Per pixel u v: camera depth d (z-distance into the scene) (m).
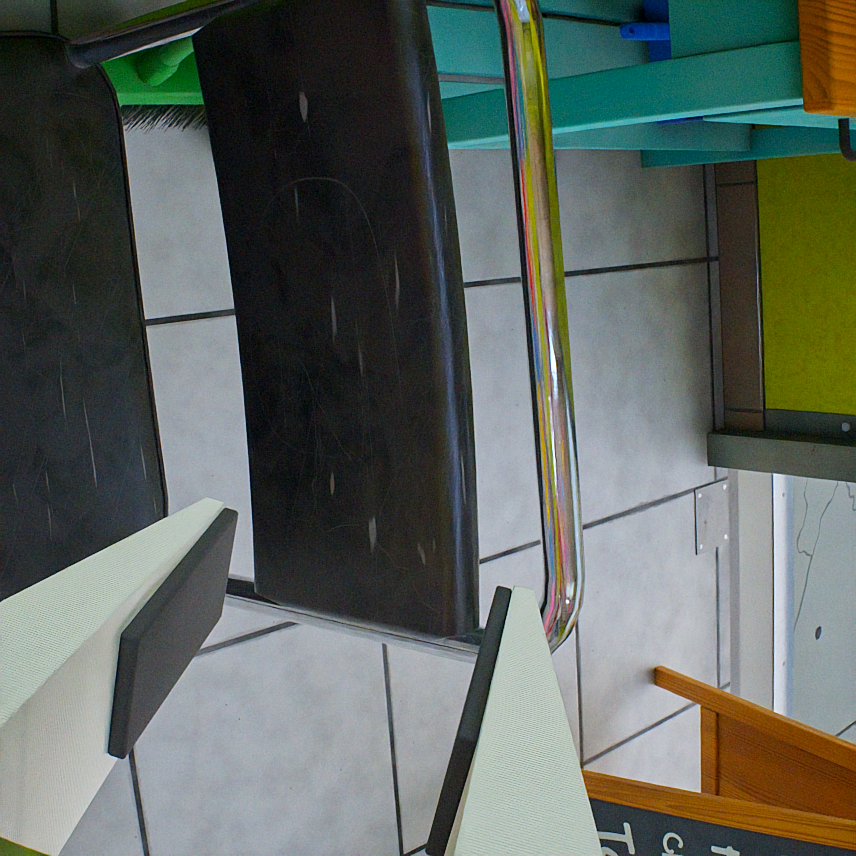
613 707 1.993
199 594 0.134
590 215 1.863
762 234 2.041
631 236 1.936
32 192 0.779
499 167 1.719
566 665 1.900
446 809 0.114
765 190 2.022
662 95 0.945
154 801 1.397
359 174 0.611
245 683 1.479
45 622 0.105
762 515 2.269
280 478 0.696
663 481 2.040
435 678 1.703
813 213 1.960
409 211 0.595
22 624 0.104
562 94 1.022
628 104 0.971
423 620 0.632
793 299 2.016
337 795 1.593
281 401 0.686
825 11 0.813
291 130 0.634
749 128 1.772
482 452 1.735
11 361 0.778
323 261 0.643
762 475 2.258
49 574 0.809
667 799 1.596
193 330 1.395
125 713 0.117
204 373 1.409
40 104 0.778
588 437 1.895
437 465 0.615
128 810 1.373
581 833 0.094
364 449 0.648
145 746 1.385
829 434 1.999
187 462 1.402
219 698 1.453
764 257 2.045
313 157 0.629
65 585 0.113
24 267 0.779
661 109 0.948
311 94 0.617
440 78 1.630
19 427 0.785
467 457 0.615
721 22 0.904
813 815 1.486
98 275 0.819
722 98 0.904
